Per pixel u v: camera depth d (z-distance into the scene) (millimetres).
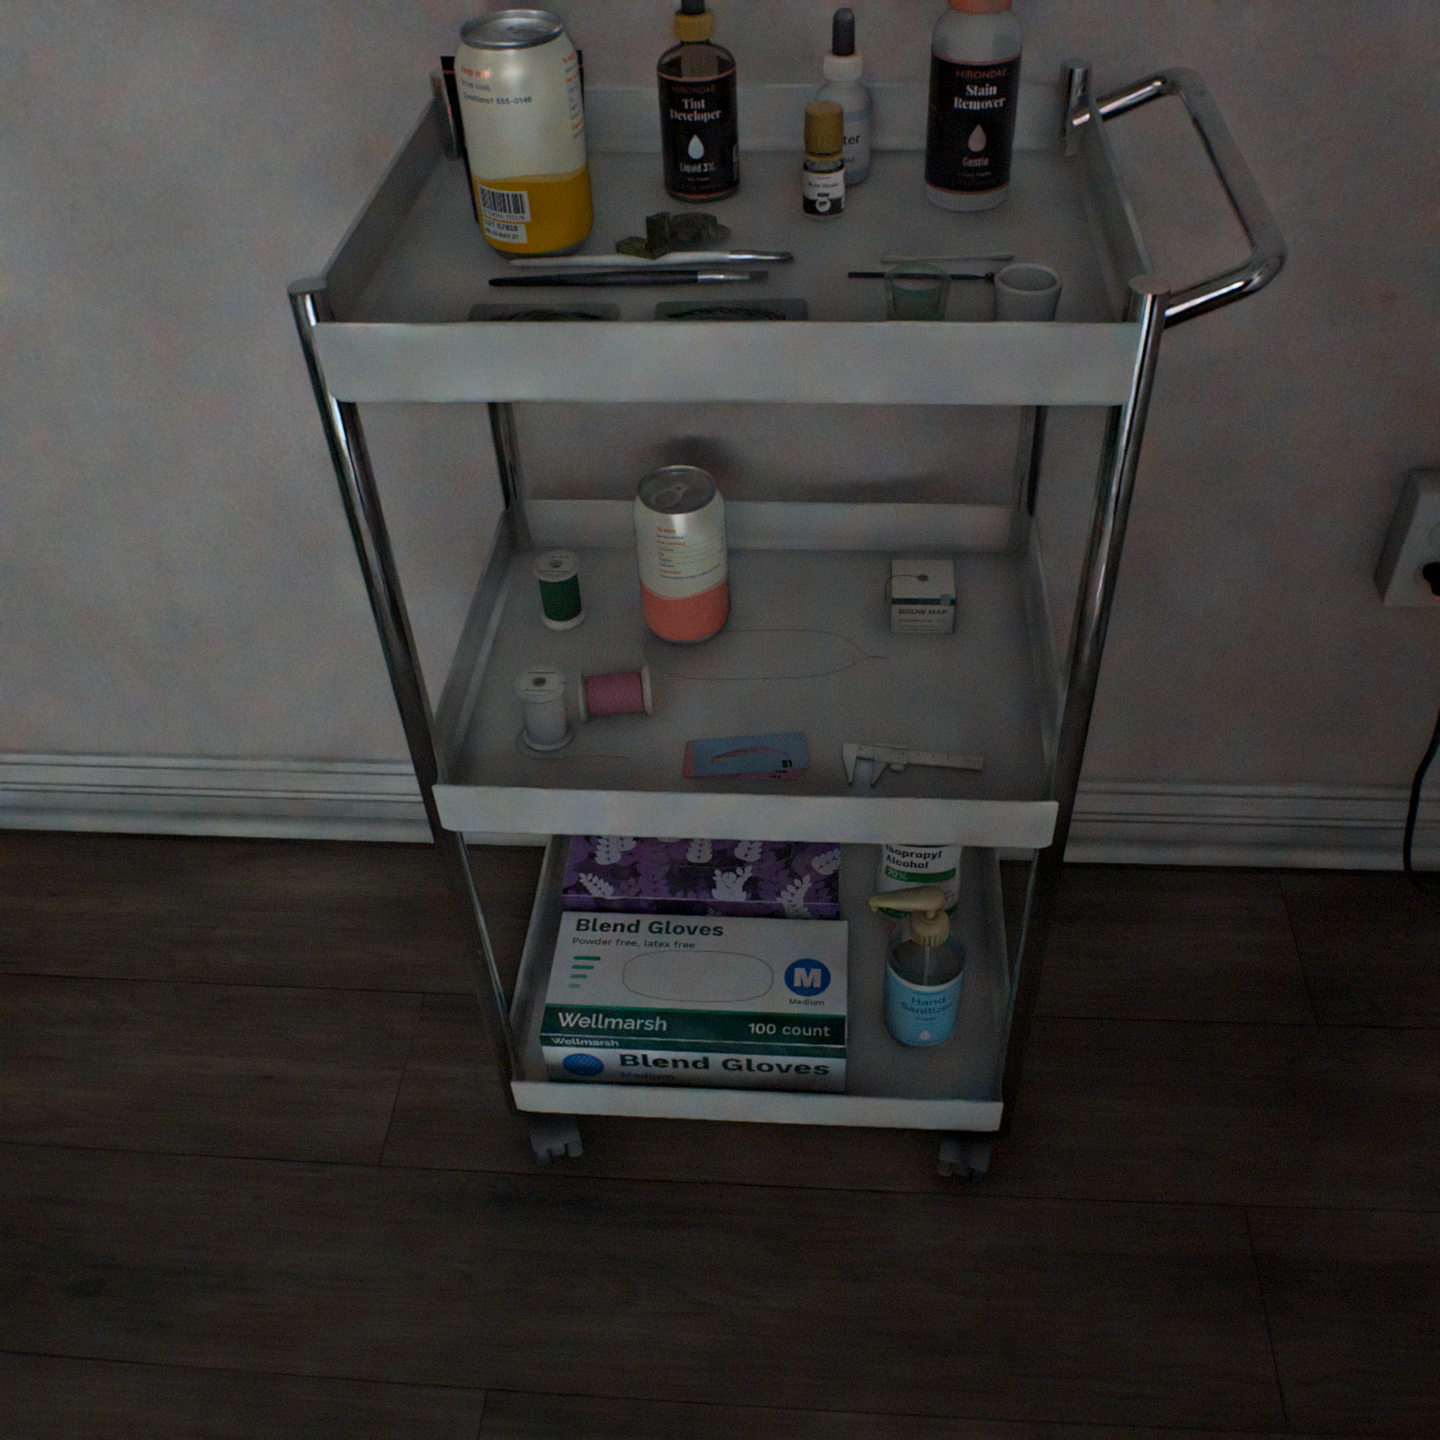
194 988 1354
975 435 1131
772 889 1204
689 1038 1110
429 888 1436
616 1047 1124
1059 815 868
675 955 1170
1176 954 1340
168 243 1065
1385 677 1272
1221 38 909
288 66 966
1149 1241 1133
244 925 1409
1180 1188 1166
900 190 851
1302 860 1407
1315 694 1292
